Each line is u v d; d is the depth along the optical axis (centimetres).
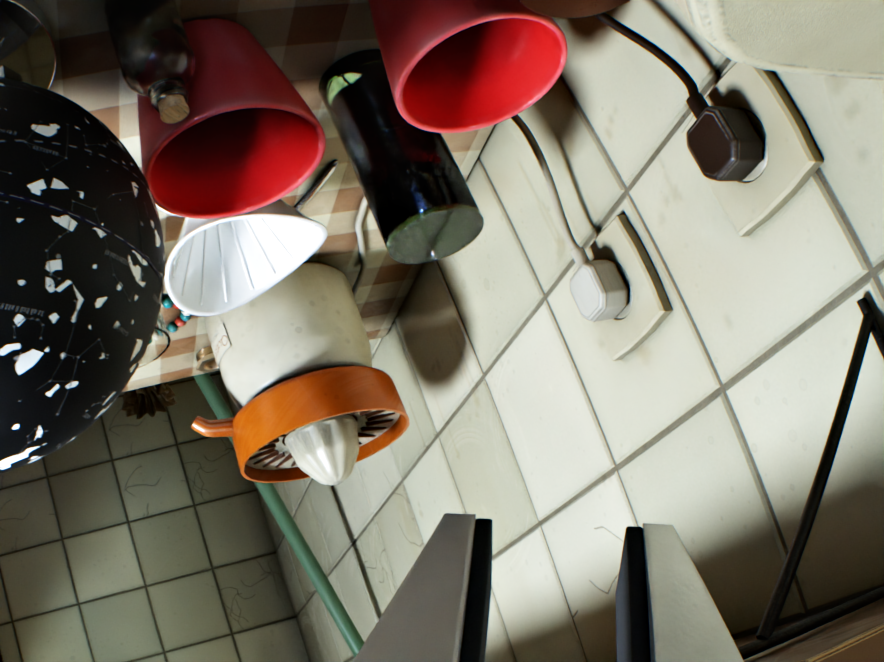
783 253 41.7
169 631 192.4
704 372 52.0
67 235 32.9
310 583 174.4
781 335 44.2
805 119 36.7
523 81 48.0
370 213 74.4
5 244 31.4
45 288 32.9
